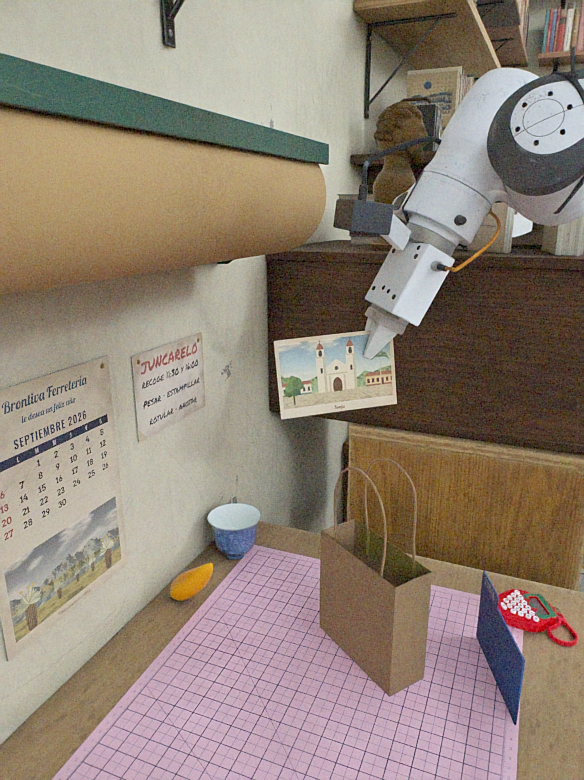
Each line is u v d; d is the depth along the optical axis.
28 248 0.392
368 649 0.742
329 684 0.740
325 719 0.689
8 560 0.640
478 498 1.081
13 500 0.636
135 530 0.850
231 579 0.950
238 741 0.661
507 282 0.972
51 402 0.670
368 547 0.805
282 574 0.963
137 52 0.738
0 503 0.621
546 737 0.667
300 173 0.761
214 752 0.647
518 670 0.668
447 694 0.724
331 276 1.090
